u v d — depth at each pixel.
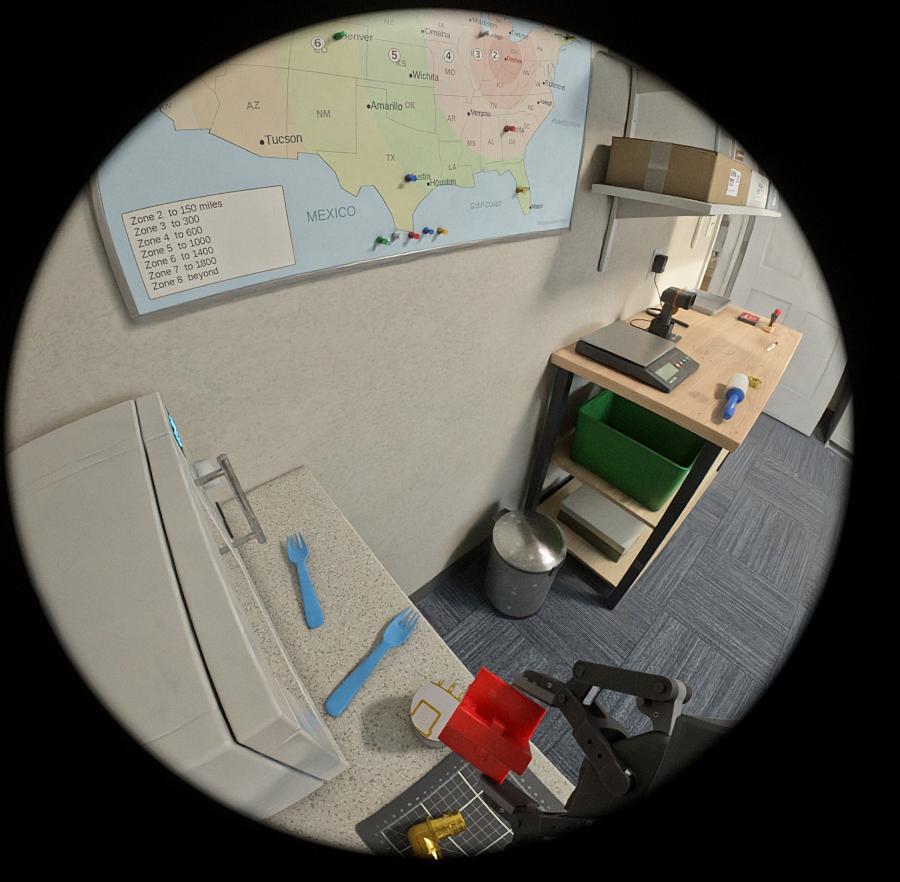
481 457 1.163
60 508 0.293
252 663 0.209
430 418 0.902
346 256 0.555
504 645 1.286
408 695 0.410
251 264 0.475
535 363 1.087
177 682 0.194
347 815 0.311
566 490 1.751
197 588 0.246
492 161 0.626
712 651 1.215
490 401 1.035
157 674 0.196
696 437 1.200
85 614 0.220
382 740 0.372
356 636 0.465
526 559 1.147
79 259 0.352
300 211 0.479
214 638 0.219
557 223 0.821
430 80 0.483
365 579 0.529
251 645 0.222
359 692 0.412
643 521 1.151
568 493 1.736
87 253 0.355
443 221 0.631
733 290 2.258
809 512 1.692
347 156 0.477
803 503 1.744
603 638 1.291
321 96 0.415
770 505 1.750
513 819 0.171
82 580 0.240
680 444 1.260
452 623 1.353
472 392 0.959
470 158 0.596
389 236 0.582
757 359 1.112
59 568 0.245
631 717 1.074
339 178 0.487
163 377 0.482
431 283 0.699
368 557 0.557
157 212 0.376
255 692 0.196
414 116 0.501
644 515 1.156
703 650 1.223
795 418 2.219
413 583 1.309
